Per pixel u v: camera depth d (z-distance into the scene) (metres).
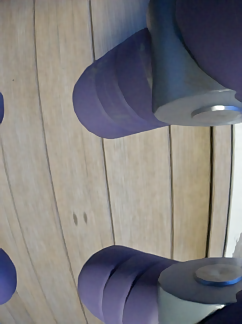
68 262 0.541
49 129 0.453
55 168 0.473
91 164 0.451
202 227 0.431
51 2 0.381
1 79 0.452
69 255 0.531
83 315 0.594
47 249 0.544
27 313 0.682
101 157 0.442
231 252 0.403
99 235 0.492
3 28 0.419
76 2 0.372
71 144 0.450
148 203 0.444
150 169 0.426
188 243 0.447
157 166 0.421
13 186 0.517
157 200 0.438
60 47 0.403
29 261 0.579
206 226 0.428
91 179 0.460
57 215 0.508
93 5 0.368
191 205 0.424
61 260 0.543
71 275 0.551
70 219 0.499
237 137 0.349
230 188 0.381
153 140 0.410
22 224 0.543
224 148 0.352
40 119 0.454
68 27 0.389
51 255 0.547
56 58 0.411
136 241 0.474
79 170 0.461
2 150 0.502
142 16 0.355
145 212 0.451
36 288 0.610
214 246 0.399
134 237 0.473
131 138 0.419
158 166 0.420
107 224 0.479
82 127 0.435
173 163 0.412
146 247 0.473
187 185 0.416
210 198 0.412
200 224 0.430
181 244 0.451
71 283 0.560
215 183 0.370
